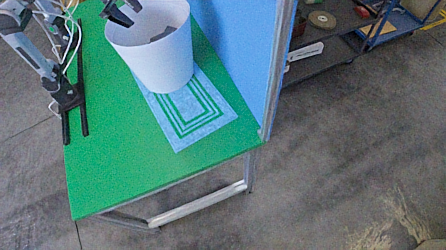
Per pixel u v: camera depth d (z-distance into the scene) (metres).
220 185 1.530
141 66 0.711
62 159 1.681
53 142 1.760
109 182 0.730
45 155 1.706
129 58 0.680
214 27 0.826
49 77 0.723
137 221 1.120
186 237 1.383
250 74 0.670
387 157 1.533
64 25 0.977
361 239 1.295
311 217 1.392
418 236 1.256
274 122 1.725
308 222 1.379
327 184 1.483
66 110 0.856
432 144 1.546
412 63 1.941
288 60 1.695
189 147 0.775
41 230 1.415
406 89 1.802
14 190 1.568
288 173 1.539
